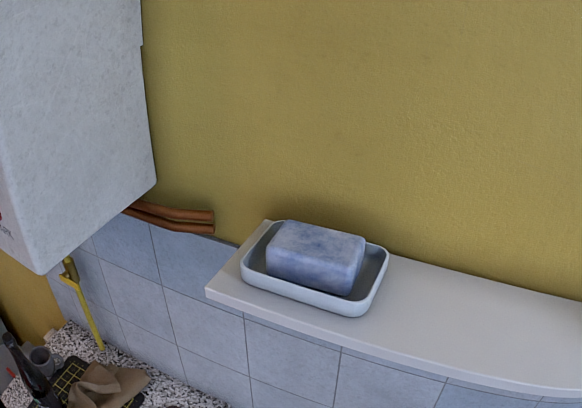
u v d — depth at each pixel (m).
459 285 0.447
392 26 0.380
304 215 0.527
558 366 0.344
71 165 0.445
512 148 0.386
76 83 0.421
